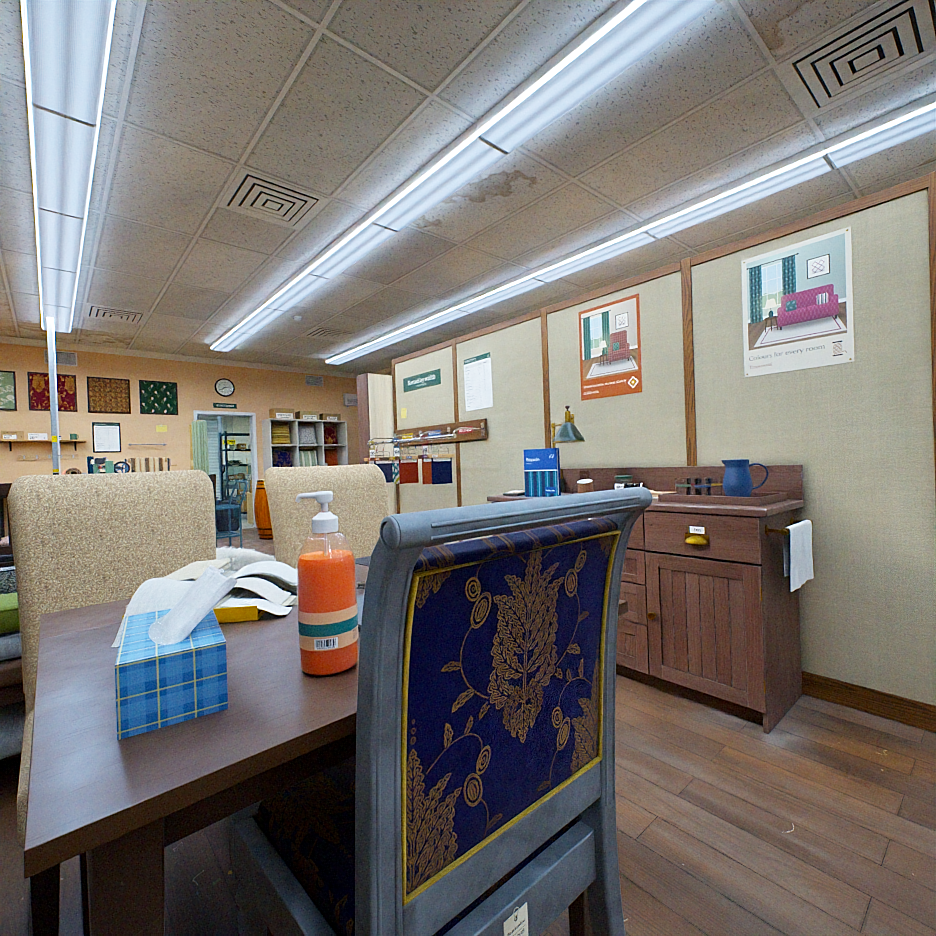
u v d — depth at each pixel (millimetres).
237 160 3005
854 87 2576
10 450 6630
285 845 750
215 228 3834
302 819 775
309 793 833
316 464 9190
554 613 662
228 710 623
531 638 636
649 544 2111
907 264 1804
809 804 1444
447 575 522
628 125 2812
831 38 2274
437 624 529
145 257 4311
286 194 3386
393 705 505
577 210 3745
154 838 517
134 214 3594
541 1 2039
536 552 612
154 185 3241
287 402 9142
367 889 506
